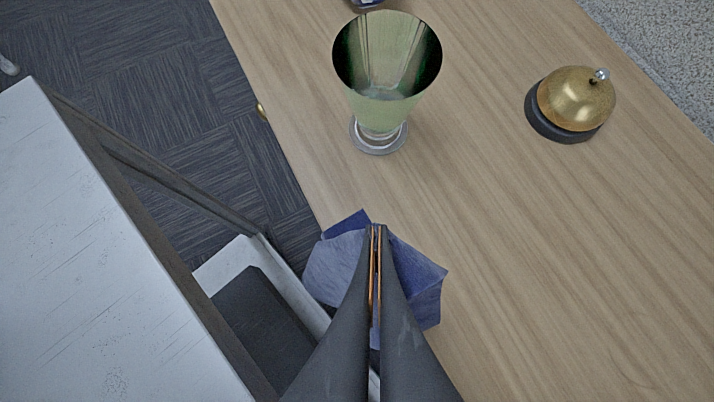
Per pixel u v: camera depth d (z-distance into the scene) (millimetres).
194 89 1411
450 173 328
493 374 272
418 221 314
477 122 346
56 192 303
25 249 287
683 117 343
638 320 283
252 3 403
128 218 295
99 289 275
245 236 1055
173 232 1217
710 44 314
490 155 334
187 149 1322
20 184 307
